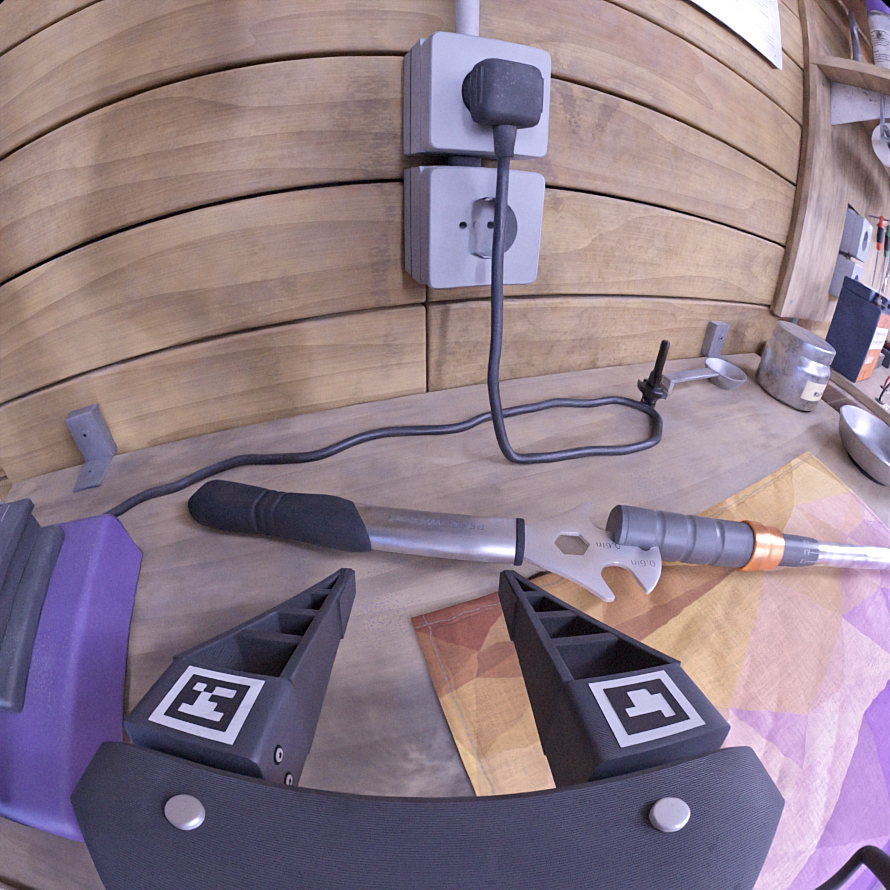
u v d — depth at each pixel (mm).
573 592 179
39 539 121
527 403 315
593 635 88
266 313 254
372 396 325
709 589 174
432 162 227
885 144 168
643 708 58
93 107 117
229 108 161
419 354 316
